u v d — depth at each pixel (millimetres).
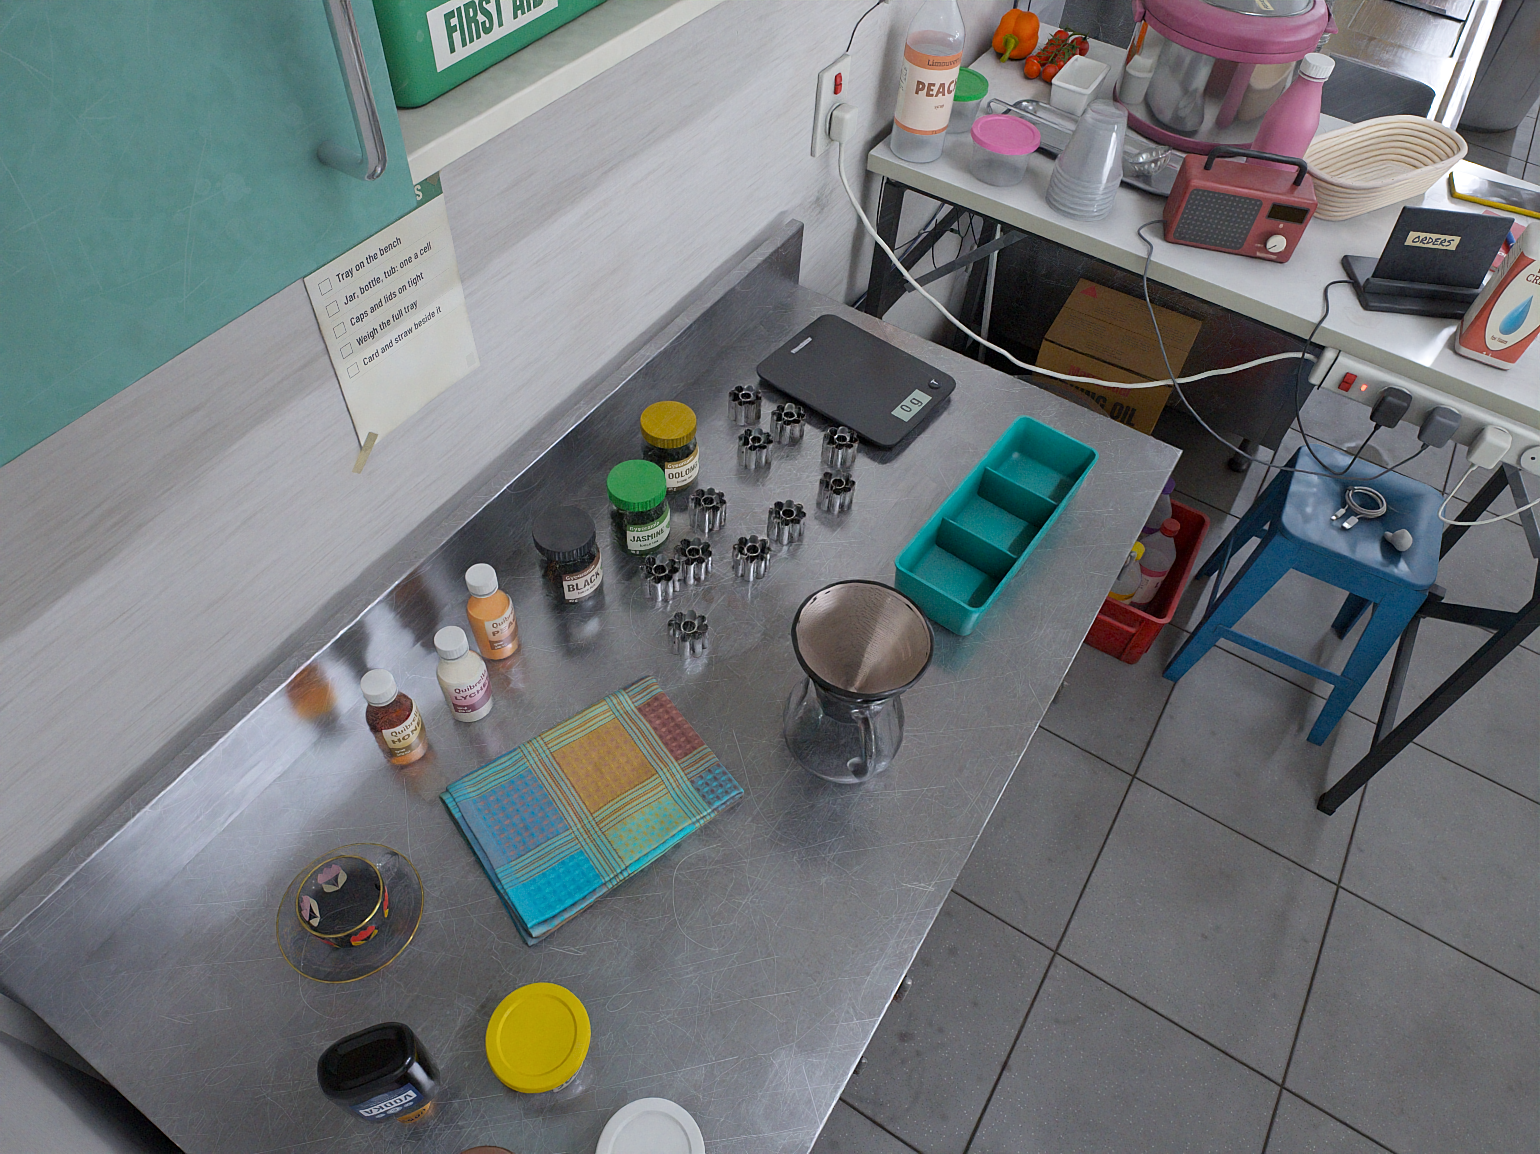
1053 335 2188
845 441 1240
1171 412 2631
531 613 1083
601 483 1205
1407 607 1741
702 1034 831
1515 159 3621
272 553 869
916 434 1290
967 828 959
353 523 941
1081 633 1110
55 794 782
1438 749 2039
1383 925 1801
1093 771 1963
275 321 761
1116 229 1432
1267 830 1906
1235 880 1840
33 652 709
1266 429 2353
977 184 1484
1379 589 1745
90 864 792
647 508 1067
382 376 883
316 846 909
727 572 1133
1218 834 1895
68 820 804
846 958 876
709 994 851
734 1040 829
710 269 1310
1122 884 1823
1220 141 1553
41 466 652
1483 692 2134
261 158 408
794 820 954
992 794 982
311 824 922
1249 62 1456
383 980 842
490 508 1053
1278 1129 1583
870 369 1336
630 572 1125
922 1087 1594
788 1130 790
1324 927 1793
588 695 1024
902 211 1826
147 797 824
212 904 871
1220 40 1443
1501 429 1262
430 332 910
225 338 730
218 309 423
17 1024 854
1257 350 2240
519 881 884
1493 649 1508
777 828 948
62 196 348
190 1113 771
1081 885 1818
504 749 981
